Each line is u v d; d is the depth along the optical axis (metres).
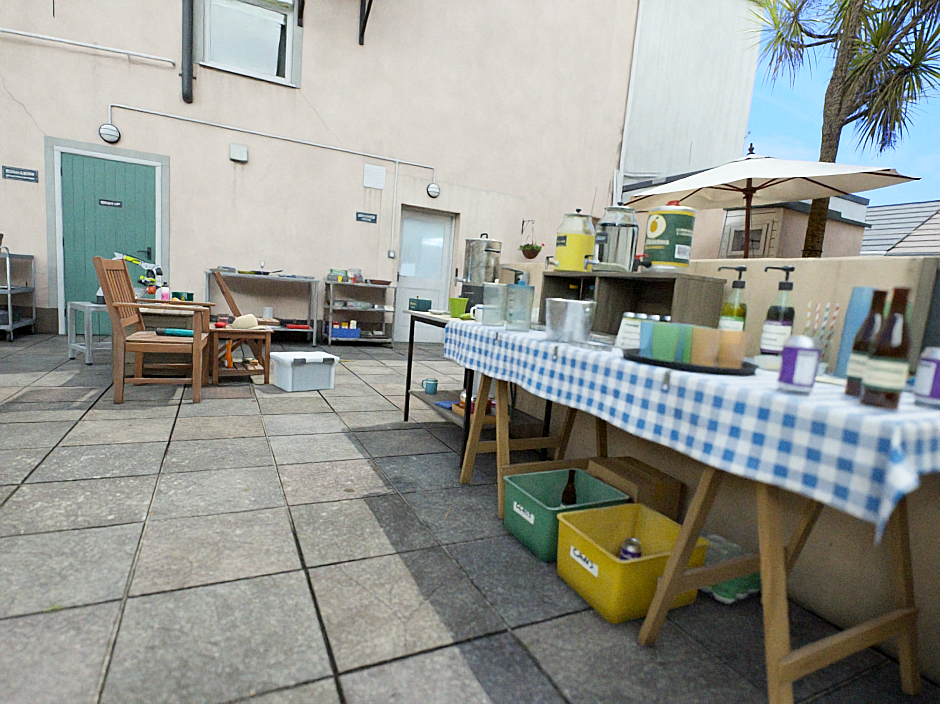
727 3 9.423
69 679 1.097
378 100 6.955
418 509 2.072
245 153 6.269
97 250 5.850
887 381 0.926
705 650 1.363
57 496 1.921
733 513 1.858
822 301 1.595
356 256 7.160
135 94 5.775
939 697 1.264
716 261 1.937
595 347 1.555
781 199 6.353
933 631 1.338
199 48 5.966
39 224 5.585
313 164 6.720
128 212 5.922
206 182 6.217
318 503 2.056
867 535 1.476
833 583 1.555
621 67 8.616
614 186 8.899
